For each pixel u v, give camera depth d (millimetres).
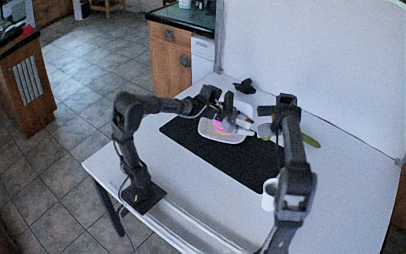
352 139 1326
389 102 1097
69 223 1661
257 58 1511
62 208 1741
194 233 954
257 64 1533
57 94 2734
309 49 1274
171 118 1402
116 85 2845
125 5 4626
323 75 1298
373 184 1104
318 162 1209
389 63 1007
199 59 1850
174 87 2249
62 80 2938
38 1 3877
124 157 864
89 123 2406
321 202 1049
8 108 2314
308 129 1372
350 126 1333
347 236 920
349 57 1149
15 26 1727
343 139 1324
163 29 1959
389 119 1143
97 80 2920
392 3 830
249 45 1495
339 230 944
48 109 2315
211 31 1698
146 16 1955
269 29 1356
